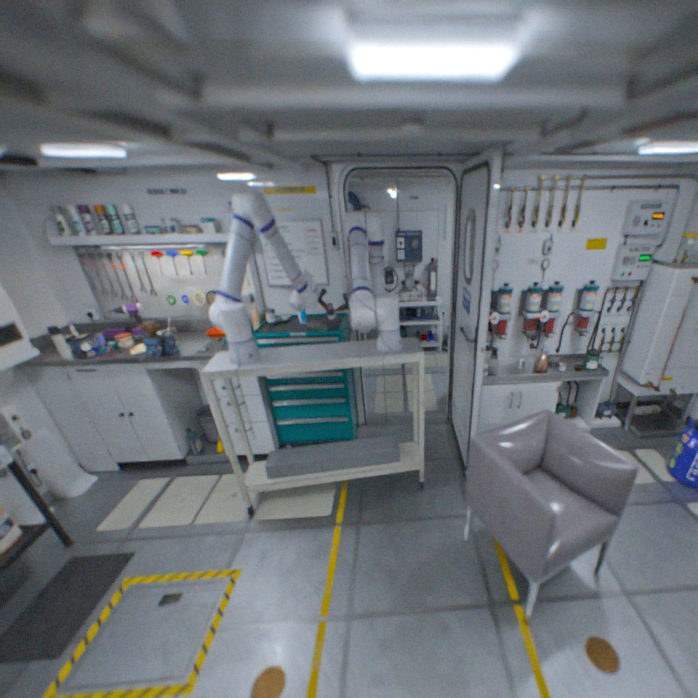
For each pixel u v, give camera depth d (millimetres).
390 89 910
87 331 2995
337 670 1737
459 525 2501
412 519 2551
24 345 2350
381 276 2532
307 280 2514
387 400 4082
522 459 2057
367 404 4012
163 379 2843
